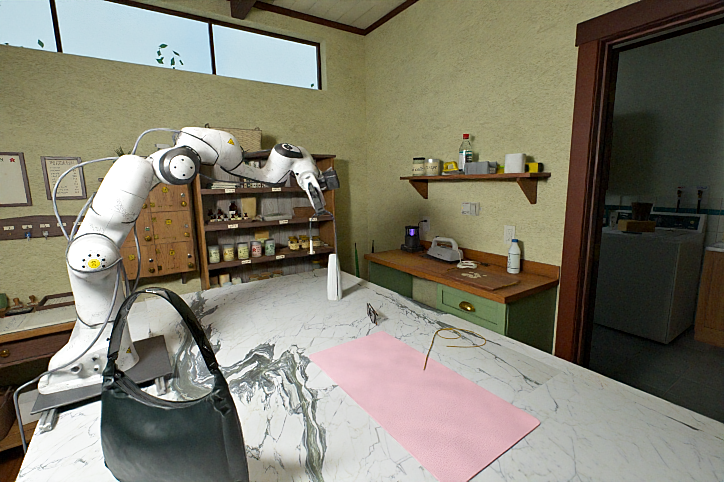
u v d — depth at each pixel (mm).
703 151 3078
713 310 2813
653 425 751
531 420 768
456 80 2219
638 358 2682
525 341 1698
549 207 1800
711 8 1254
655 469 639
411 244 2528
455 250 2164
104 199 907
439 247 2269
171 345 1167
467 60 2132
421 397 856
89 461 683
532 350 1085
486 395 859
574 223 1689
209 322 1354
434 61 2359
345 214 3115
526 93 1840
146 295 2325
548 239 1822
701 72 3037
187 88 2306
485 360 1031
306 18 2674
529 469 644
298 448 705
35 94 1907
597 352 2785
